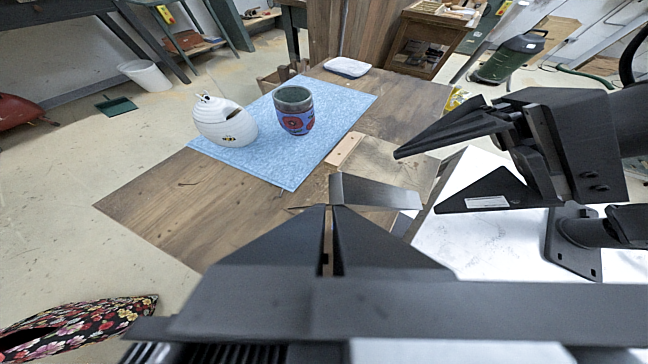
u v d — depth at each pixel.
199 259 0.262
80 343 0.556
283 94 0.344
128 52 1.699
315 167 0.371
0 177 1.108
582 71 2.394
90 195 1.065
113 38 1.575
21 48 1.258
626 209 0.242
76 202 1.036
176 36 1.775
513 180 0.153
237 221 0.298
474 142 1.491
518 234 0.316
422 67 1.361
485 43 1.196
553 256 0.287
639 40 0.097
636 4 1.924
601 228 0.268
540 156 0.108
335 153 0.349
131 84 1.763
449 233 0.311
